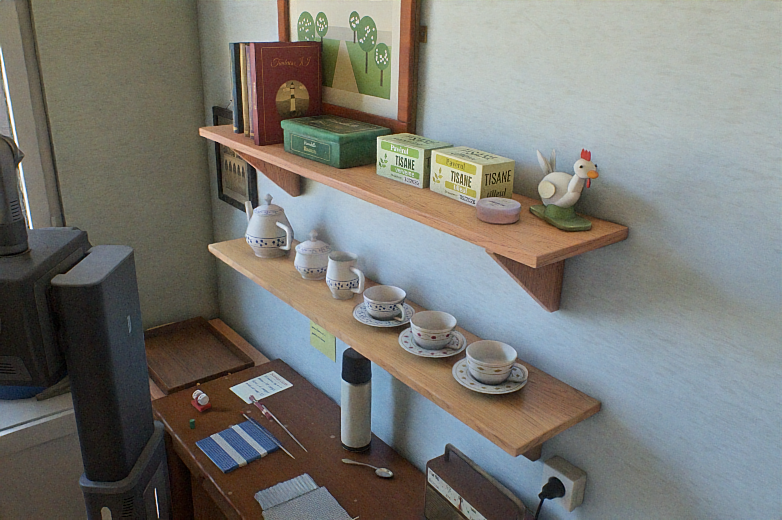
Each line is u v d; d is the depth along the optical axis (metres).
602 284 1.144
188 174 2.277
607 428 1.199
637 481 1.172
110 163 2.110
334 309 1.520
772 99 0.876
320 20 1.602
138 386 1.416
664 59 0.978
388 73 1.447
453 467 1.436
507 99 1.222
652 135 1.017
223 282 2.423
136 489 1.385
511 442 1.083
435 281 1.489
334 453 1.718
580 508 1.291
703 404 1.043
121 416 1.334
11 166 1.235
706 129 0.951
